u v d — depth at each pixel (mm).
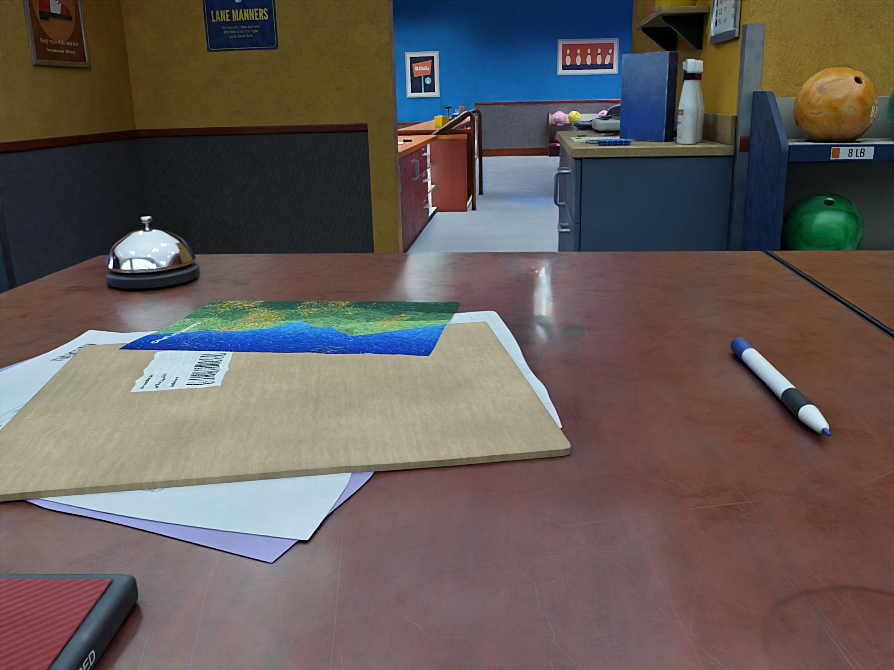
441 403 417
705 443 373
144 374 471
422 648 239
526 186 9497
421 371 463
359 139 4543
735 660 229
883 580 264
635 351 508
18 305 668
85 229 4109
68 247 3954
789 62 2292
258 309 630
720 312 592
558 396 436
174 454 365
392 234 4687
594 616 251
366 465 351
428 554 288
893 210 2369
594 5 14715
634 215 2496
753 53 2291
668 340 529
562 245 3325
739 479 337
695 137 2486
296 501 326
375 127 4515
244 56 4465
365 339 532
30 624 234
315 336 541
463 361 482
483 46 15109
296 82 4481
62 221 3900
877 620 244
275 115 4546
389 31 4356
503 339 536
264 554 289
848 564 274
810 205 2205
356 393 433
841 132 2106
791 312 588
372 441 374
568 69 15082
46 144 3749
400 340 528
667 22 2844
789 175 2369
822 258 772
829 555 280
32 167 3653
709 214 2474
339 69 4439
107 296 691
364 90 4460
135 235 717
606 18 14762
